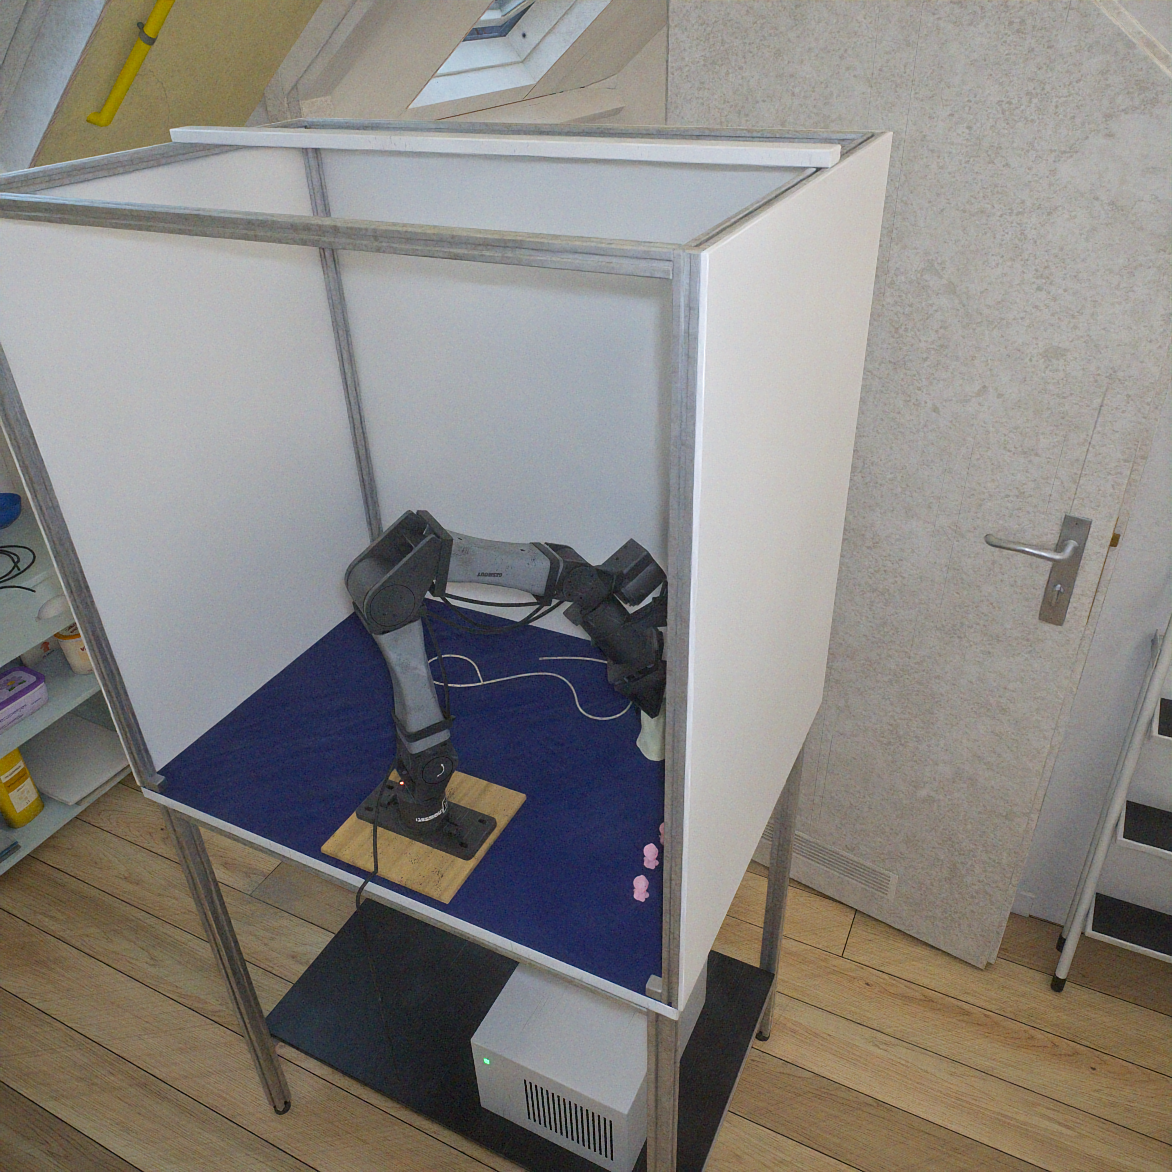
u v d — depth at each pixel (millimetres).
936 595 1735
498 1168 1771
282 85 2007
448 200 1387
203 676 1484
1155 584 1713
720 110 1567
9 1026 2054
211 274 1335
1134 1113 1815
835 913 2225
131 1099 1908
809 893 2276
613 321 1363
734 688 969
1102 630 1798
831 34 1418
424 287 1480
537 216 1336
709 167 1198
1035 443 1512
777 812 1629
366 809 1339
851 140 1097
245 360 1424
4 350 1097
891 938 2162
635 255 662
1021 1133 1791
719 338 695
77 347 1177
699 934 1068
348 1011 1802
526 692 1571
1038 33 1271
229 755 1466
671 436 719
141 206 865
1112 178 1295
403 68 2405
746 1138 1802
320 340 1559
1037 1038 1949
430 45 2390
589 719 1507
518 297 1414
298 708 1557
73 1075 1955
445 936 1937
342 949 1919
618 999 1139
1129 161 1276
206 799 1387
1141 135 1256
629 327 1356
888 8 1360
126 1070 1960
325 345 1572
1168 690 1798
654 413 1406
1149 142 1254
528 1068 1498
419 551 1078
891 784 1994
